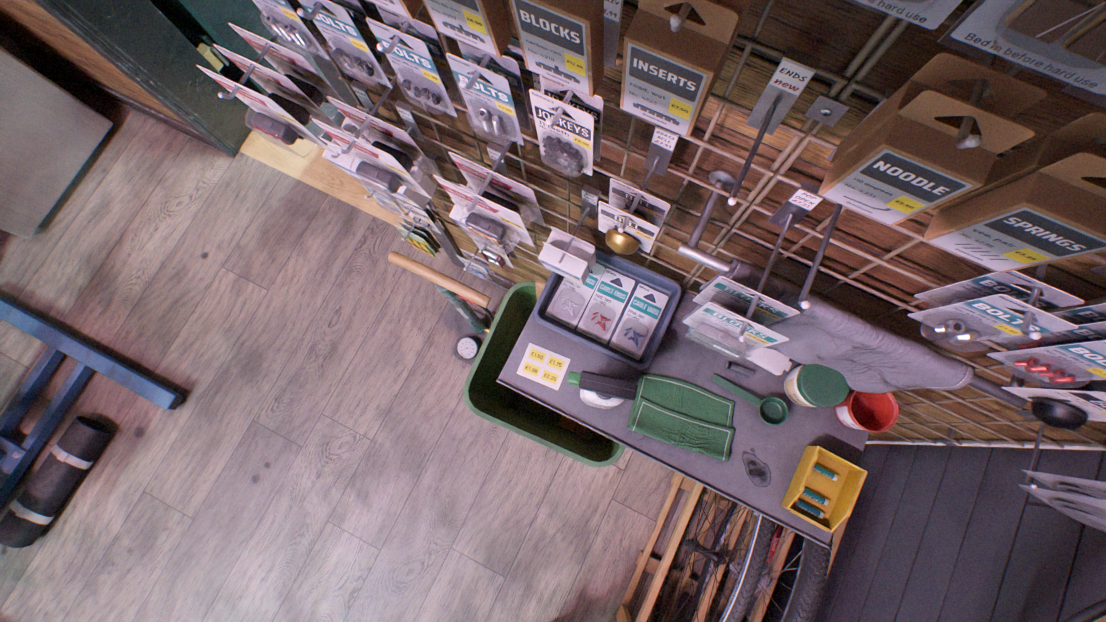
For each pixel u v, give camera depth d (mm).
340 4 496
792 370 927
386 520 1762
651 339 961
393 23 483
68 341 1838
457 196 640
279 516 1769
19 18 1654
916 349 613
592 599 1703
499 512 1762
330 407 1843
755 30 405
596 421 935
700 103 348
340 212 1995
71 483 1752
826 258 735
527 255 1438
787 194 641
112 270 1959
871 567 1296
